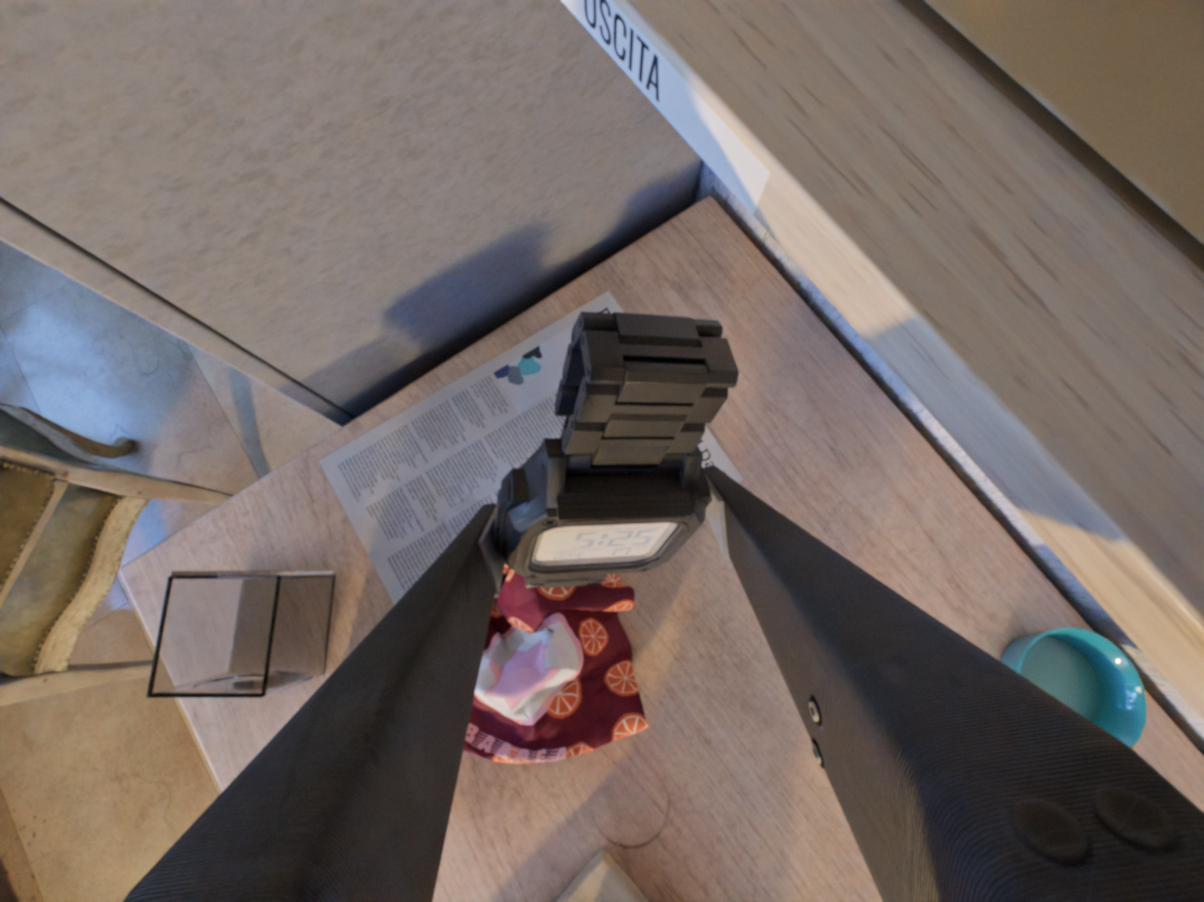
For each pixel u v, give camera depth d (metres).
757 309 0.476
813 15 0.082
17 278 1.469
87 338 1.424
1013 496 0.074
